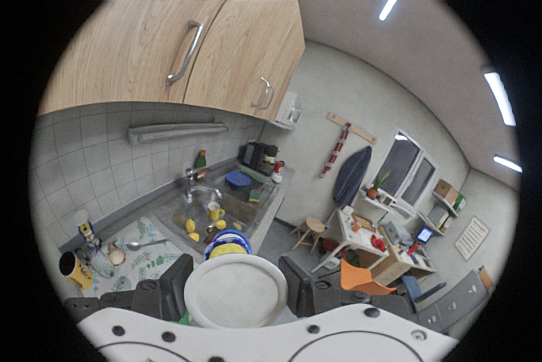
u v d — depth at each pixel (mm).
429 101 774
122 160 302
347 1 325
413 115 1029
